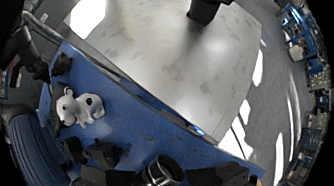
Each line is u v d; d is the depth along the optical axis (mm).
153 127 147
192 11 150
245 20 173
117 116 151
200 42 164
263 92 873
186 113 150
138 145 144
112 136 147
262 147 773
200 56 160
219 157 135
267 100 856
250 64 156
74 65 169
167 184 83
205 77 155
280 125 783
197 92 153
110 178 53
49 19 523
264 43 963
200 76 156
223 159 134
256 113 847
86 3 214
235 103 148
